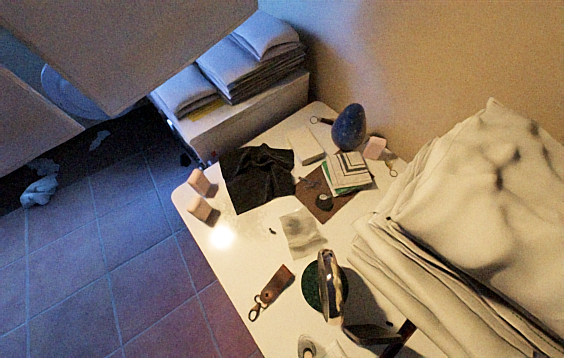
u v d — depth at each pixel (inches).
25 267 48.81
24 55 48.60
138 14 17.34
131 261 49.07
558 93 14.80
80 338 41.69
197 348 40.56
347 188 24.37
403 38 20.48
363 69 25.98
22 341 41.60
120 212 55.52
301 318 19.00
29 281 47.24
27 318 43.66
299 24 29.88
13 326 42.91
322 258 16.32
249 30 25.47
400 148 28.64
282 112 33.41
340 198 24.98
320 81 33.37
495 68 16.59
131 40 18.36
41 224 54.17
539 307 8.98
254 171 27.23
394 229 15.03
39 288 46.46
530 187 10.76
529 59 14.93
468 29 16.50
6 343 41.48
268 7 32.83
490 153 11.59
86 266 48.67
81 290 46.13
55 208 56.44
